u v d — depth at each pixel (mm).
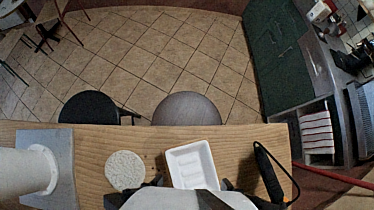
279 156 357
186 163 298
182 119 639
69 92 1283
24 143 256
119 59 1451
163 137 331
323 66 728
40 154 240
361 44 491
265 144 360
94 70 1381
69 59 1373
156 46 1550
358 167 462
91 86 1334
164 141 329
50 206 230
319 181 523
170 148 291
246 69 1637
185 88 1462
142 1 1549
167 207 83
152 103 1376
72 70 1347
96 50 1444
